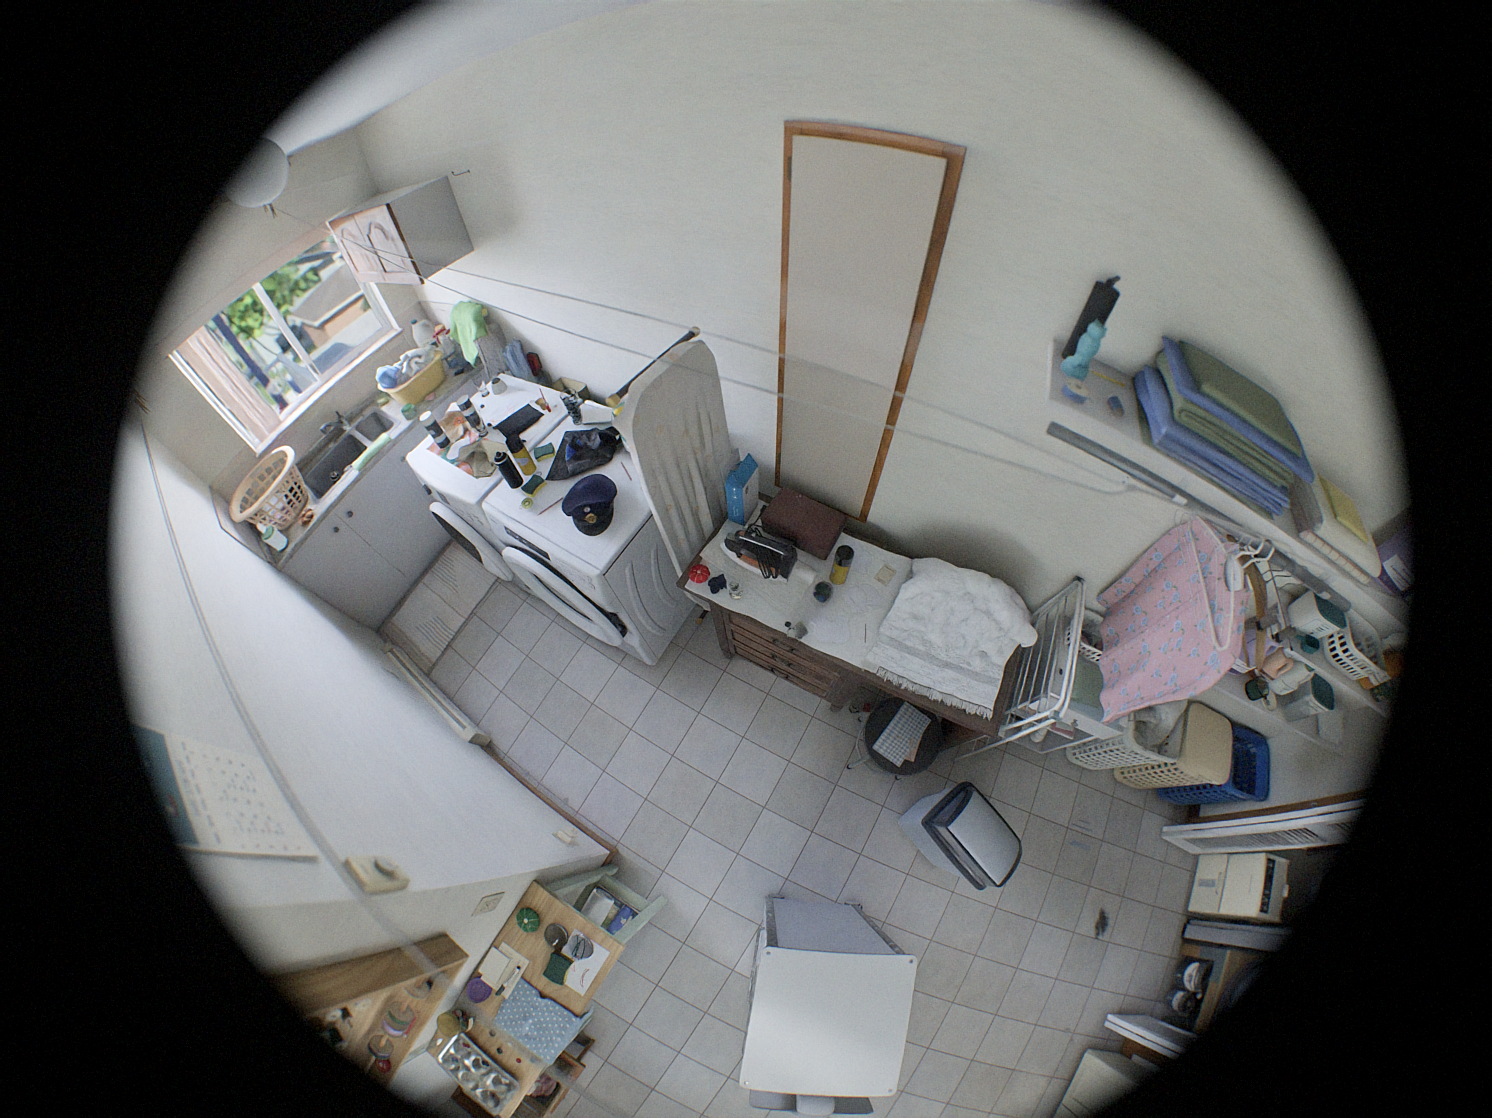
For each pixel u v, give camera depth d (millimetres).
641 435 1247
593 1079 1112
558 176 1111
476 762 1630
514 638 2301
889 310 1040
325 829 523
